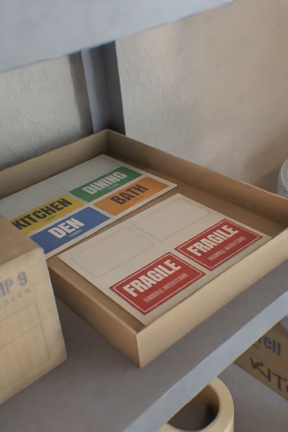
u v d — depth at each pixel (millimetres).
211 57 868
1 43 196
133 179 638
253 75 965
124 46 735
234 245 503
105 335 417
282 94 1053
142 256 502
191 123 893
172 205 579
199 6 258
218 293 428
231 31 880
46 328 376
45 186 643
